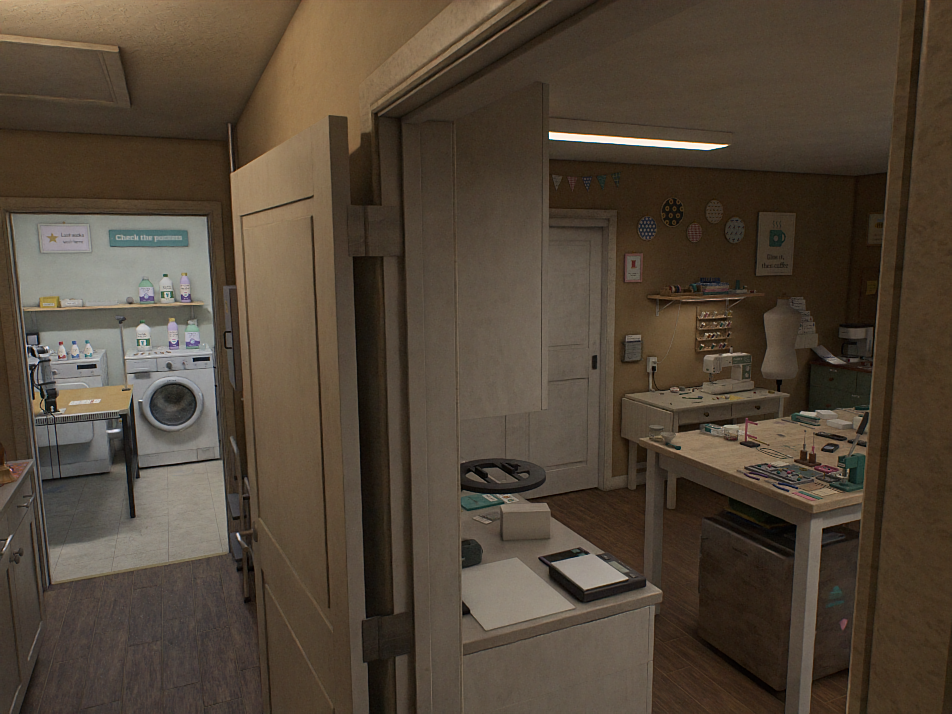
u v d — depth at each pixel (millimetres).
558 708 1717
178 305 6305
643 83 2620
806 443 3224
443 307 1308
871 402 380
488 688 1622
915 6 343
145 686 2897
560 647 1695
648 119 3326
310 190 1306
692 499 5028
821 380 5829
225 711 2732
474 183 1504
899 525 367
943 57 330
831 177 5793
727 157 4685
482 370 1572
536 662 1670
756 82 2622
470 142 1488
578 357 5057
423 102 1104
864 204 5859
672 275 5237
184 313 6564
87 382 5604
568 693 1724
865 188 5841
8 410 3570
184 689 2874
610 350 5075
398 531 1331
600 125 3376
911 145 351
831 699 2768
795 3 1792
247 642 3220
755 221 5509
